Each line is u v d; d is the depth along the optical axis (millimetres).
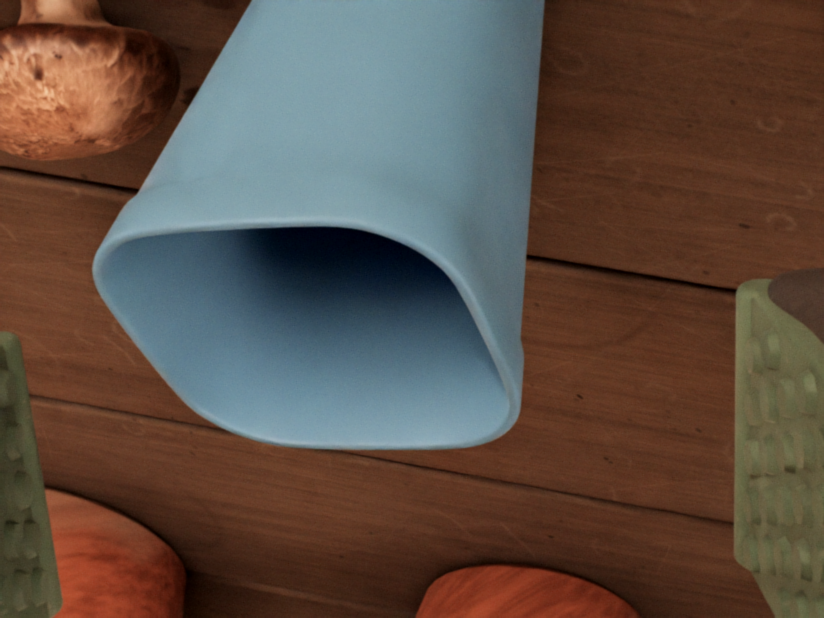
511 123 246
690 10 292
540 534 494
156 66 308
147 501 534
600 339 392
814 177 324
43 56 296
